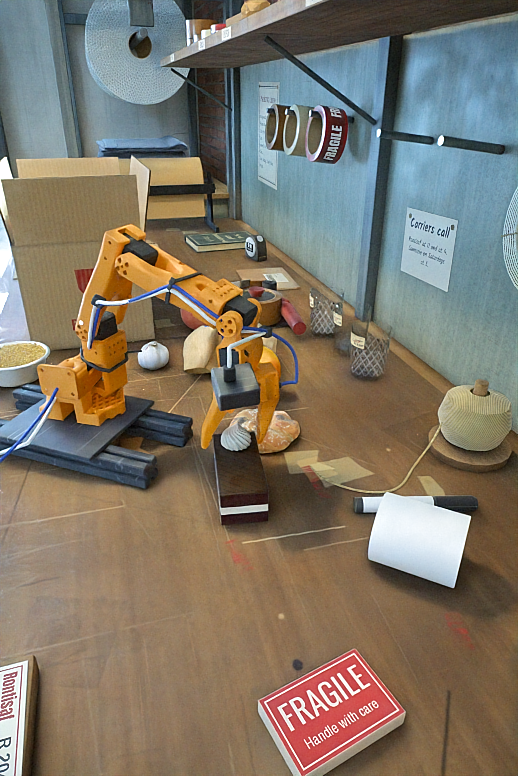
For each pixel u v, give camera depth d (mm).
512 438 745
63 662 446
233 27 926
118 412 718
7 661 422
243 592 510
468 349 835
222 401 538
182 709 412
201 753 385
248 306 590
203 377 901
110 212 910
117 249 598
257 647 459
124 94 2024
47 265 924
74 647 458
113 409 711
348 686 413
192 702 417
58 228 900
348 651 456
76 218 899
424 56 849
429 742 392
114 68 1978
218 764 378
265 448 701
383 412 803
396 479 663
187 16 2572
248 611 491
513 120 688
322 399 839
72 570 533
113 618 484
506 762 381
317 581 522
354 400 835
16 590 510
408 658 451
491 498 631
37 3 2444
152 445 724
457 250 830
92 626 476
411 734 397
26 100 2596
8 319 1132
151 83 2032
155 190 1766
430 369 934
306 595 507
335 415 795
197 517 601
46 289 941
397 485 653
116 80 1997
